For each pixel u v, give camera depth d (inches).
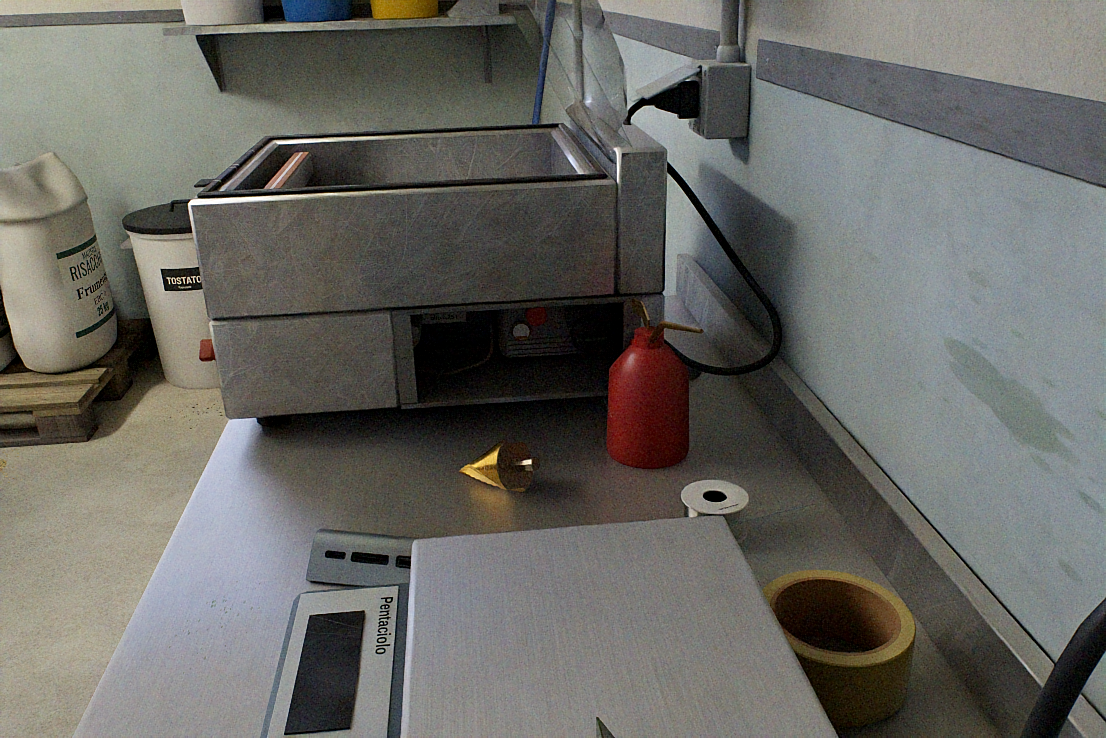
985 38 22.74
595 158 41.05
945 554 25.37
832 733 17.57
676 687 18.79
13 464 113.26
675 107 42.16
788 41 35.98
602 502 32.93
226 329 36.58
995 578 23.86
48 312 120.16
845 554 29.60
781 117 37.29
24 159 134.92
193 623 27.28
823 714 18.03
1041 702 10.34
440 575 22.56
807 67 33.61
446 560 23.14
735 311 44.02
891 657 22.32
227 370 37.23
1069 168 19.57
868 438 31.02
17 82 130.92
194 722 23.60
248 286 36.01
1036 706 10.40
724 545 23.41
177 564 30.10
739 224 43.87
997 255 22.83
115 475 109.98
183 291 126.31
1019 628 22.46
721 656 19.61
